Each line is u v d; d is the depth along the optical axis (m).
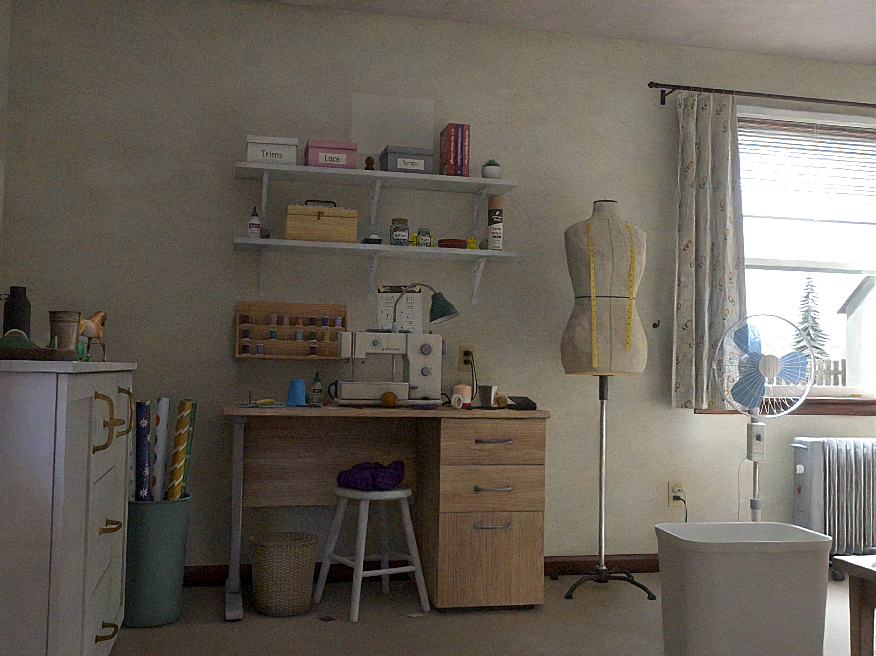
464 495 3.411
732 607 2.221
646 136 4.286
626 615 3.442
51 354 1.825
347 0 3.894
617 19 4.043
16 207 3.666
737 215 4.230
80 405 2.020
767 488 4.354
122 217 3.754
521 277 4.124
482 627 3.242
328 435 3.726
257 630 3.150
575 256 3.824
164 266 3.783
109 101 3.761
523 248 4.131
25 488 1.773
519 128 4.149
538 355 4.127
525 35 4.173
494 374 4.078
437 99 4.070
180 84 3.826
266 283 3.872
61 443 1.792
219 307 3.826
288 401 3.382
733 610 2.221
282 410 3.256
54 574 1.780
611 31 4.186
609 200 3.883
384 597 3.639
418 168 3.821
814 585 2.248
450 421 3.410
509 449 3.456
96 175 3.738
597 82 4.242
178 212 3.804
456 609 3.438
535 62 4.179
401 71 4.038
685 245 4.205
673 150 4.314
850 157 4.462
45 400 1.787
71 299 3.698
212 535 3.784
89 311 3.712
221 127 3.856
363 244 3.738
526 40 4.173
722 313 4.150
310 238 3.705
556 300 4.156
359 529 3.361
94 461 2.207
